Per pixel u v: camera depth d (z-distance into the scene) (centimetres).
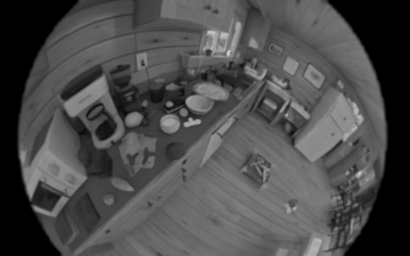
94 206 20.0
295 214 95.0
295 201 105.6
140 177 33.7
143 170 35.6
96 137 34.6
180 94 68.5
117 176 31.2
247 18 78.1
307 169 154.4
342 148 105.7
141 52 45.8
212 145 97.5
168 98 60.8
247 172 128.0
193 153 66.7
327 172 154.8
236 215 100.0
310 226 71.7
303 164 161.8
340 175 97.4
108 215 20.6
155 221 83.4
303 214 92.1
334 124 86.4
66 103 11.8
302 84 144.6
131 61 45.1
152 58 55.5
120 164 34.5
